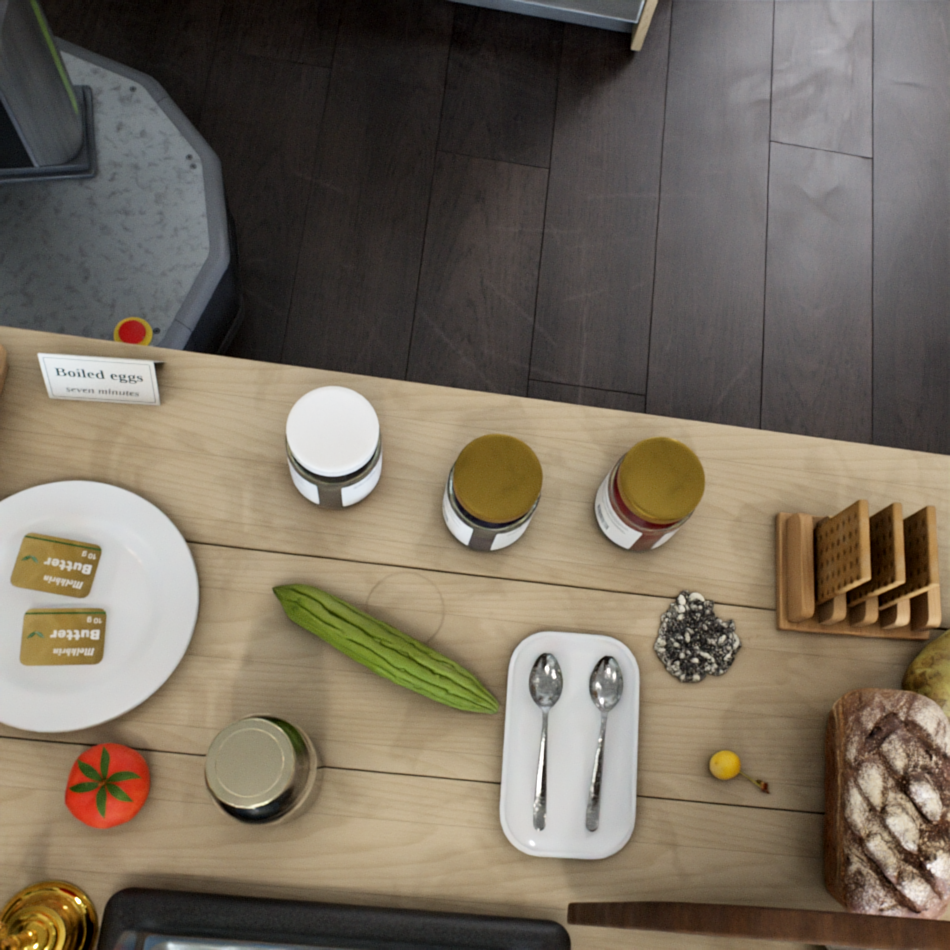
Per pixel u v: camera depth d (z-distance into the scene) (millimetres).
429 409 974
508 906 868
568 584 949
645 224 1958
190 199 1559
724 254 1965
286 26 1959
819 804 928
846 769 860
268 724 687
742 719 938
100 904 824
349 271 1845
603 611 946
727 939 886
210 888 839
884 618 962
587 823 888
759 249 1979
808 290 1970
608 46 2052
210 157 1584
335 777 875
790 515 985
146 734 863
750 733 936
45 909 788
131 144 1569
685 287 1934
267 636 898
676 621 949
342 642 873
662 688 935
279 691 887
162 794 852
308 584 915
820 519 988
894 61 2145
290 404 956
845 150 2068
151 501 914
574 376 1854
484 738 901
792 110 2075
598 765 897
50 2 1901
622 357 1877
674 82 2052
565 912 873
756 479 1003
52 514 885
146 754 859
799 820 922
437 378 1815
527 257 1903
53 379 908
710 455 1003
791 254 1986
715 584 969
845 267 1996
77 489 890
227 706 878
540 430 984
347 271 1844
